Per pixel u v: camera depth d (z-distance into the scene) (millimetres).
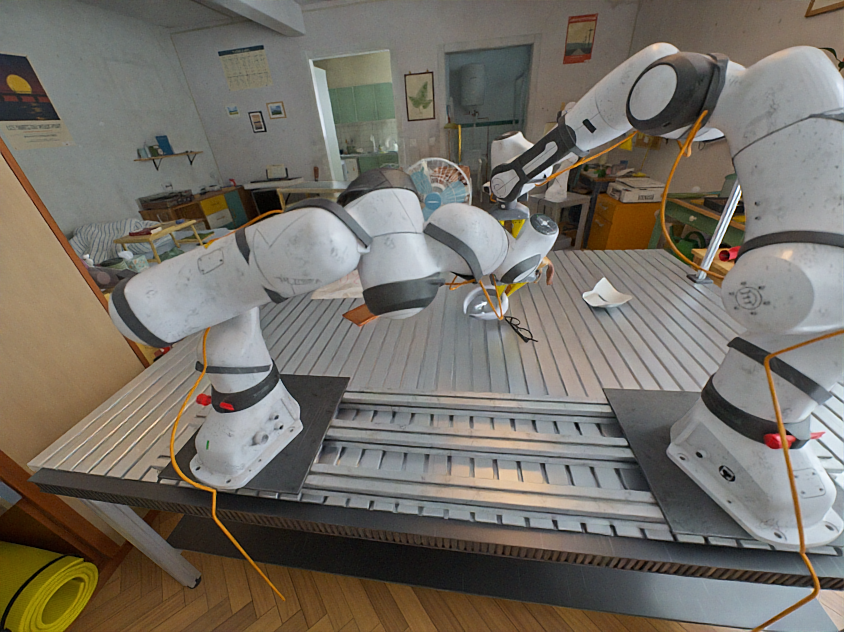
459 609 984
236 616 1005
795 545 415
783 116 362
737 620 748
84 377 1046
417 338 983
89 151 3017
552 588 834
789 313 332
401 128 4061
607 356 847
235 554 958
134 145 3444
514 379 800
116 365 1147
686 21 2493
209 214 3976
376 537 545
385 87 5648
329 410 696
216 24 3729
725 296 391
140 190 3520
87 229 2584
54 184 2754
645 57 505
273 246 374
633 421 612
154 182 3682
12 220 868
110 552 1118
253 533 1007
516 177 761
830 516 437
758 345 435
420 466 615
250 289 414
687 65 411
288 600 1033
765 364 409
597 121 597
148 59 3574
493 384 790
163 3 3130
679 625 910
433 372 844
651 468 530
